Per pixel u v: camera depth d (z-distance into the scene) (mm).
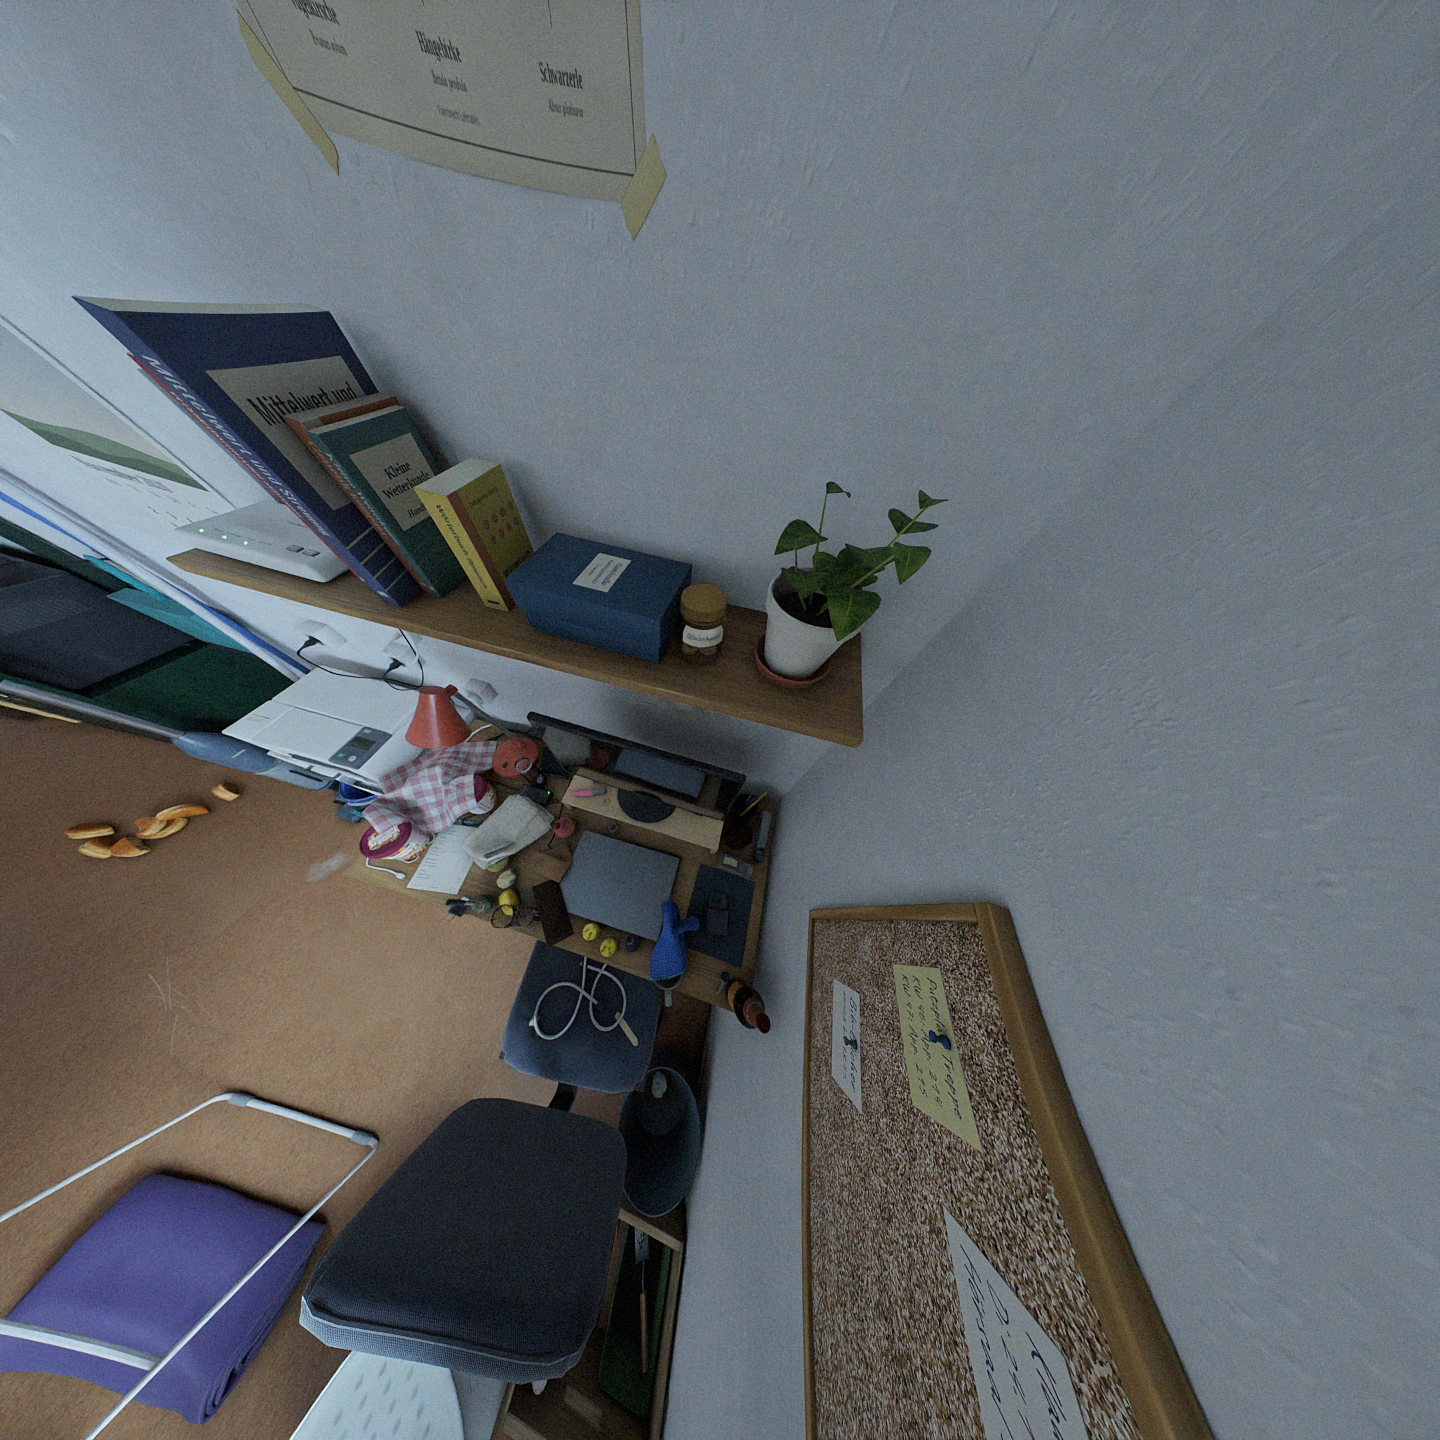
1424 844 153
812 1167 441
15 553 1177
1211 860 190
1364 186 230
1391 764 162
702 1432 663
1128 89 217
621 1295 1031
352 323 387
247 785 1793
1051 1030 235
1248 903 179
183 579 1016
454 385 398
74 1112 1230
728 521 428
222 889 1539
